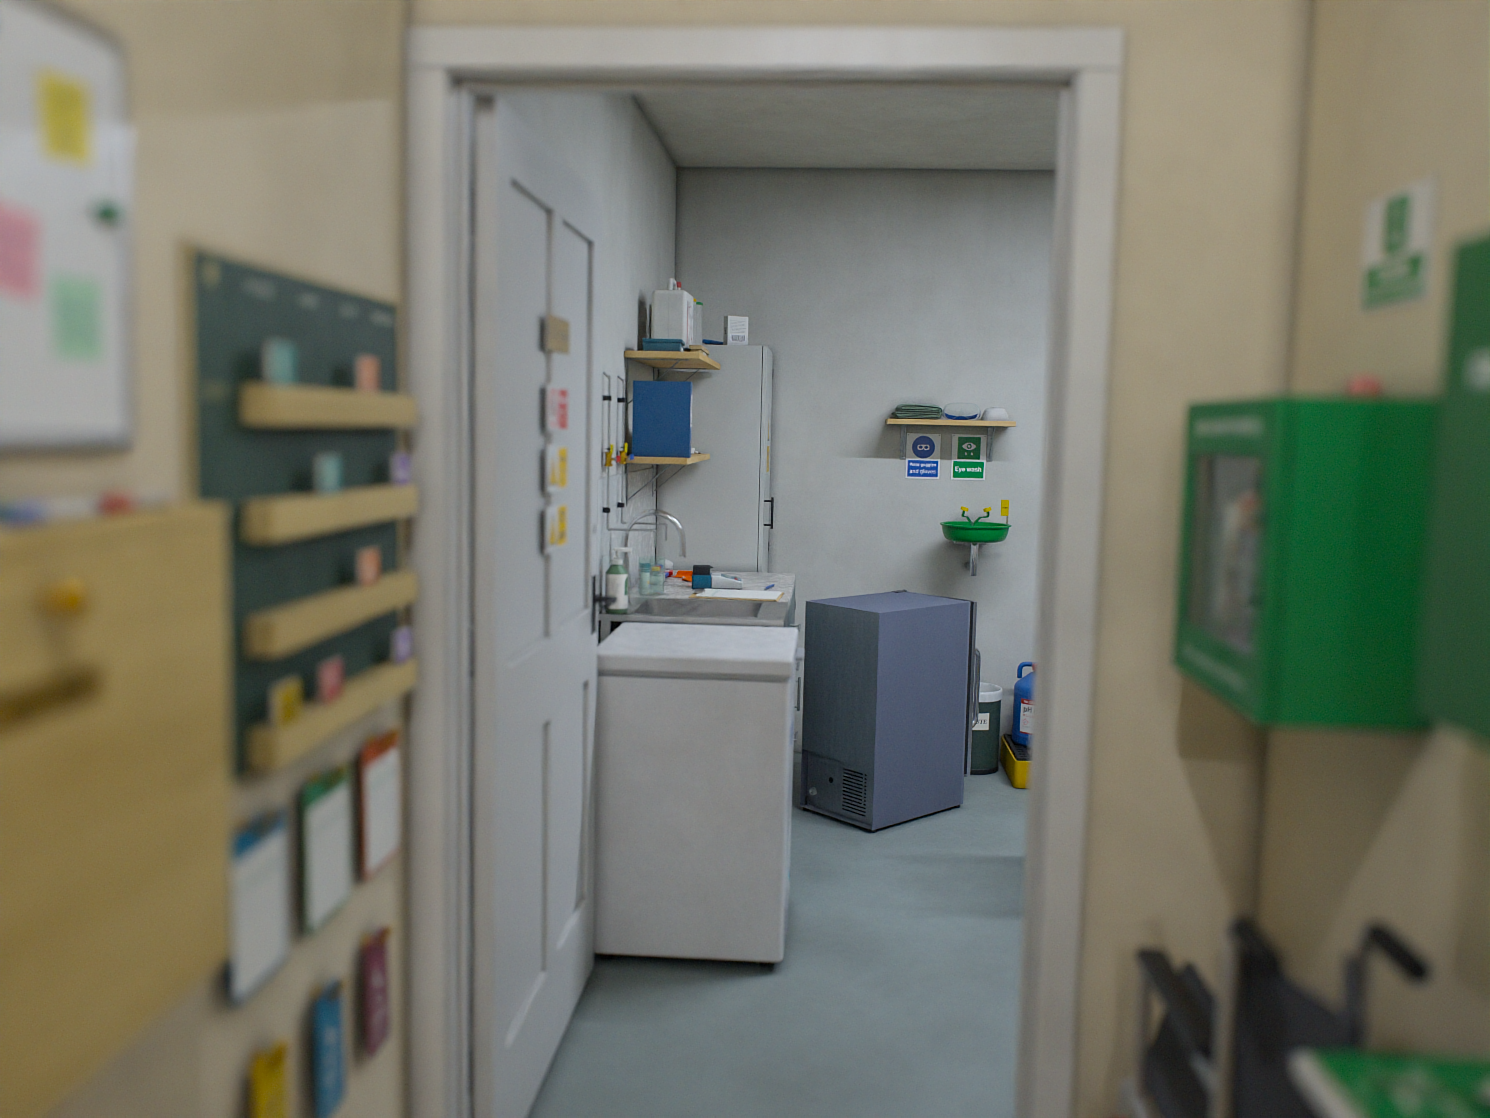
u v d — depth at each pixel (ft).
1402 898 5.185
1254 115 6.552
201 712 4.106
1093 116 6.564
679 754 11.024
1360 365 5.750
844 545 18.472
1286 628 4.948
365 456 6.295
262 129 5.133
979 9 6.597
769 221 18.109
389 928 6.524
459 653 7.280
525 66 6.745
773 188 18.062
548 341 8.657
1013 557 18.318
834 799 15.678
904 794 15.417
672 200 17.780
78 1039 3.473
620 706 11.021
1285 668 4.963
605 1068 9.444
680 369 16.777
